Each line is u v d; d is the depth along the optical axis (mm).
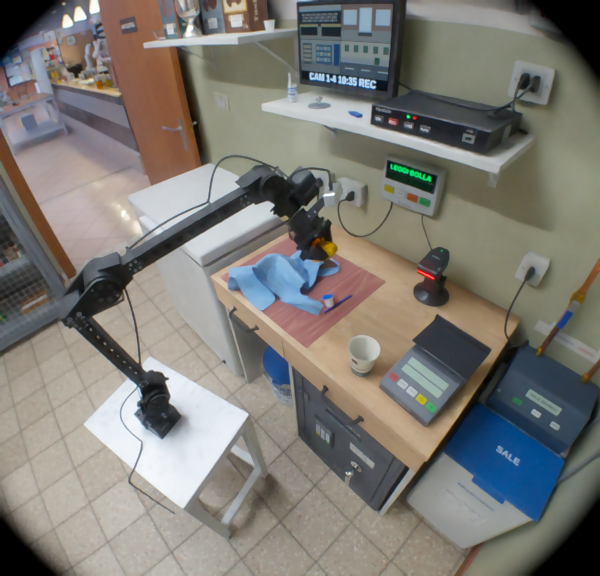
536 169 735
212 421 958
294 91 931
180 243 647
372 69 816
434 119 631
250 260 1241
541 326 919
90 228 3008
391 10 694
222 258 1220
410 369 800
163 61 1527
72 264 2464
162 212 1379
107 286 584
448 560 1075
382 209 1171
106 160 4823
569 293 812
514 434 877
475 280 1028
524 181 771
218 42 916
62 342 1970
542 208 769
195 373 1767
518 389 878
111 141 4207
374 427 811
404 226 1136
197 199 1447
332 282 1123
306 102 952
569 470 744
